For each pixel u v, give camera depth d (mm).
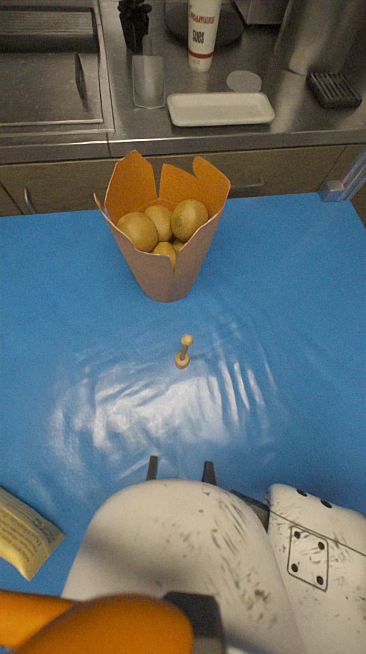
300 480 291
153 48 669
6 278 364
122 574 66
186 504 84
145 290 343
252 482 287
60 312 349
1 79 547
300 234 432
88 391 312
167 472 285
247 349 347
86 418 300
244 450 299
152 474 114
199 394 320
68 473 278
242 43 712
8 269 369
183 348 257
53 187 591
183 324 355
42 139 507
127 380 320
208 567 67
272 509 149
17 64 572
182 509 82
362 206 863
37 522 242
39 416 298
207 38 582
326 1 553
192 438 300
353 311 381
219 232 422
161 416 307
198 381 326
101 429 297
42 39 586
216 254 405
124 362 329
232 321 362
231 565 69
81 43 603
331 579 125
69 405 305
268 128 570
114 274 378
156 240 280
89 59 600
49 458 282
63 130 509
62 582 244
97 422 300
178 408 312
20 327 337
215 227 248
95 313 352
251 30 746
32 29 597
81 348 332
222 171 633
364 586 122
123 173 254
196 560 68
